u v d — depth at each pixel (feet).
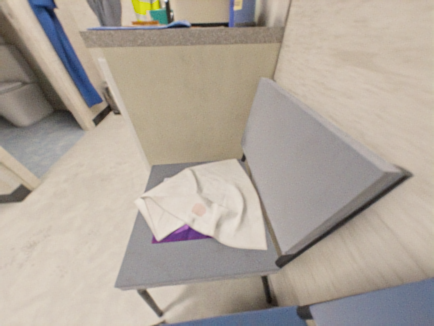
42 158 4.827
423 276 0.662
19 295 2.339
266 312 1.049
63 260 2.685
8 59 5.788
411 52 0.646
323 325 0.753
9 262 2.674
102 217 3.287
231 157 2.622
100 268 2.587
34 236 3.005
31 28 4.095
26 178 3.719
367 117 0.837
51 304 2.257
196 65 1.673
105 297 2.307
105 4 5.214
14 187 3.511
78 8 5.489
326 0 1.037
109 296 2.315
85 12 5.570
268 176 1.260
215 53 1.617
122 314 2.167
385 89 0.746
